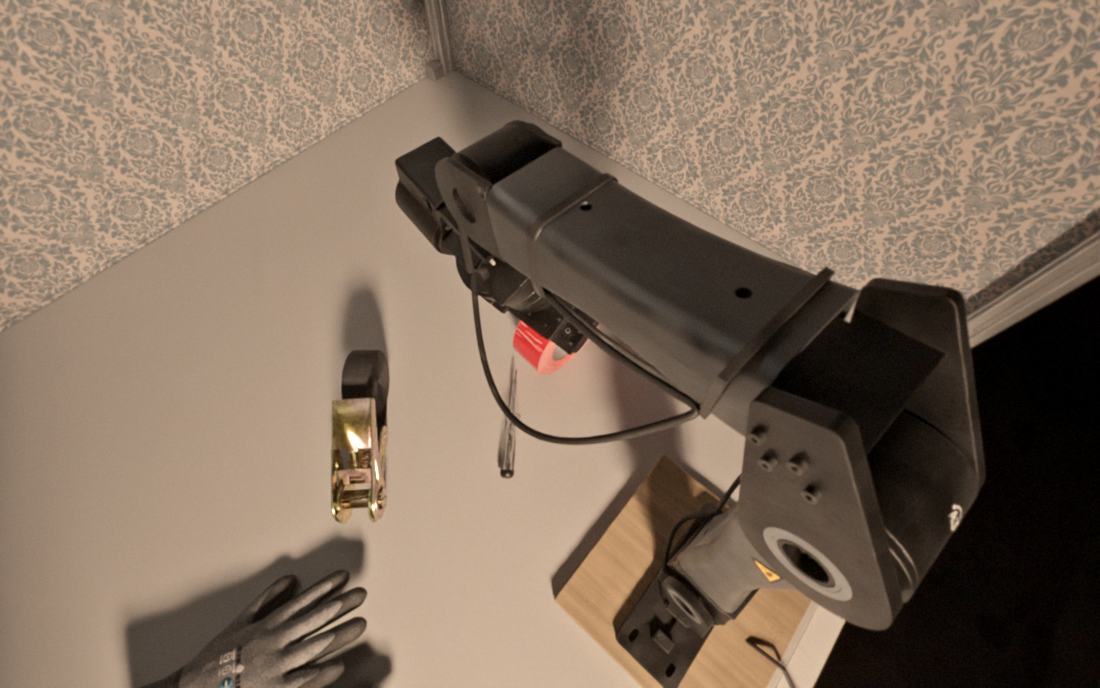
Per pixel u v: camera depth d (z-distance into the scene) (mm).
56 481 593
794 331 166
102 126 647
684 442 619
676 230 216
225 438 620
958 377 171
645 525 556
